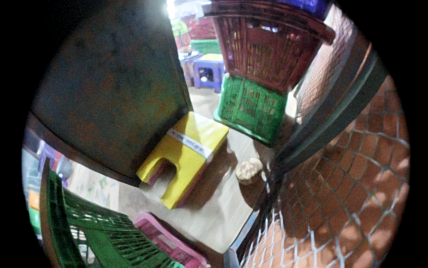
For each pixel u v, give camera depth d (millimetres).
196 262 344
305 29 73
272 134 524
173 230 457
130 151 306
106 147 214
